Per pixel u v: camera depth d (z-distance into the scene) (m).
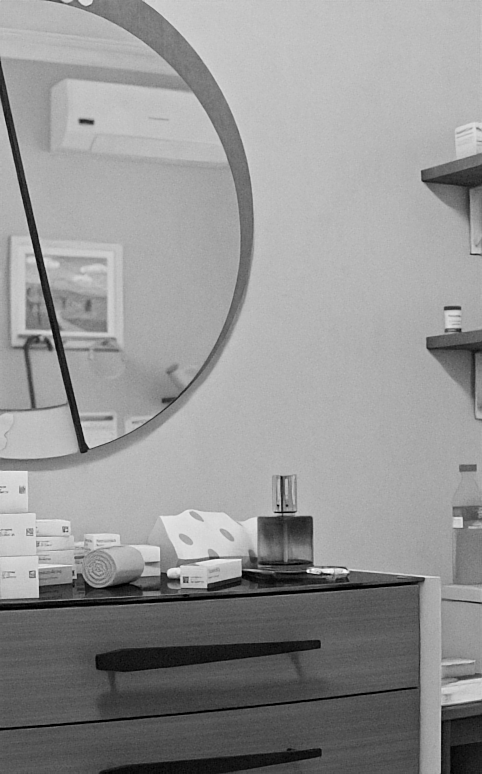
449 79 2.769
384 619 2.029
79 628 1.813
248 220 2.514
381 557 2.630
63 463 2.351
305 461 2.565
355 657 2.003
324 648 1.980
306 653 1.967
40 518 2.326
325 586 1.991
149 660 1.815
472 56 2.801
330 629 1.987
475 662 2.543
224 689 1.904
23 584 1.827
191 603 1.889
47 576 2.027
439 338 2.665
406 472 2.666
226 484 2.489
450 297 2.737
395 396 2.664
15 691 1.767
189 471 2.457
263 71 2.571
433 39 2.758
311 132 2.611
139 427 2.395
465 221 2.765
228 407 2.499
